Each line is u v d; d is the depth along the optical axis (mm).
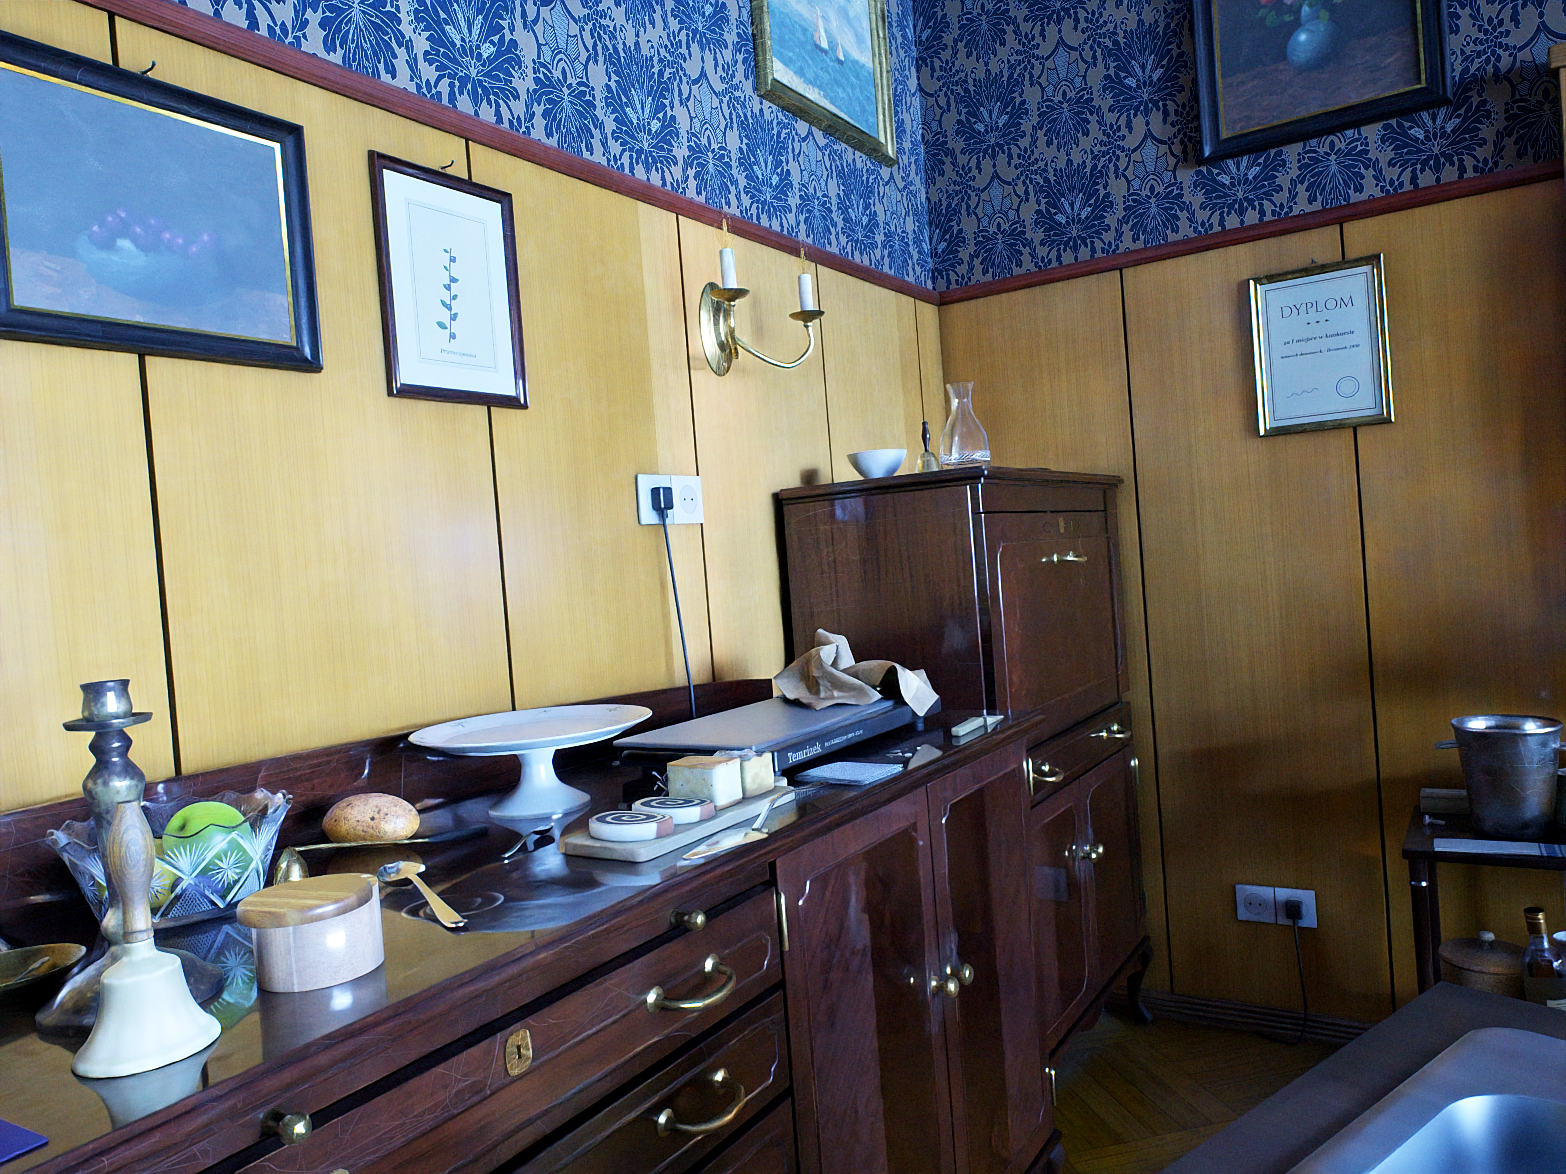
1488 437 2254
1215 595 2559
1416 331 2312
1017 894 1722
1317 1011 2493
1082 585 2384
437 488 1491
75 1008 746
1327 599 2433
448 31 1574
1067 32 2686
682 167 2021
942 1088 1468
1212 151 2511
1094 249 2681
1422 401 2313
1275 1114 631
